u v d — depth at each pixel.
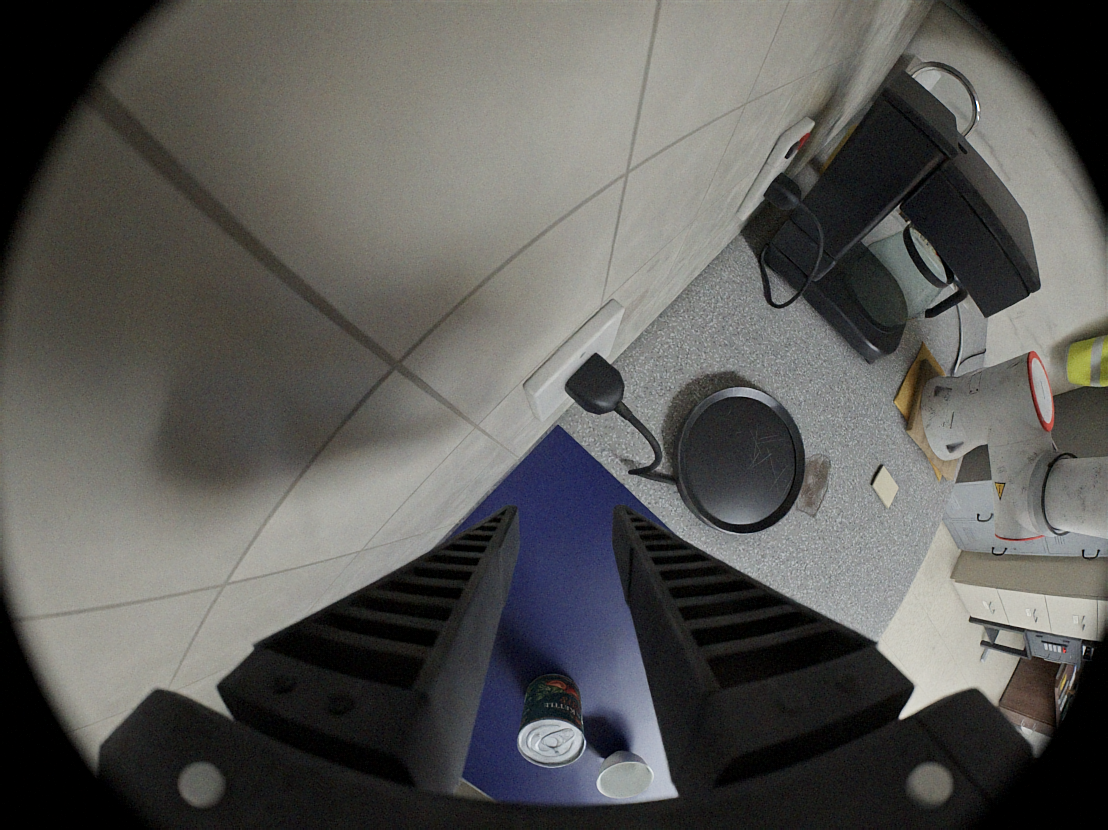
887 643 1.133
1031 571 0.648
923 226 0.223
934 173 0.172
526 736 0.270
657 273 0.275
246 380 0.057
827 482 0.410
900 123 0.164
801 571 0.389
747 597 0.068
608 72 0.064
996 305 0.191
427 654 0.052
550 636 0.380
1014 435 0.234
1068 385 0.493
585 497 0.410
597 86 0.067
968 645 1.063
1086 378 0.357
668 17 0.055
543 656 0.375
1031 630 0.614
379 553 0.232
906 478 0.407
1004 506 0.247
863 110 0.608
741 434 0.407
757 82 0.115
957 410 0.340
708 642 0.059
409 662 0.051
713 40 0.072
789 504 0.386
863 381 0.436
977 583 0.959
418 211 0.065
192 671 0.090
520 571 0.395
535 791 0.332
